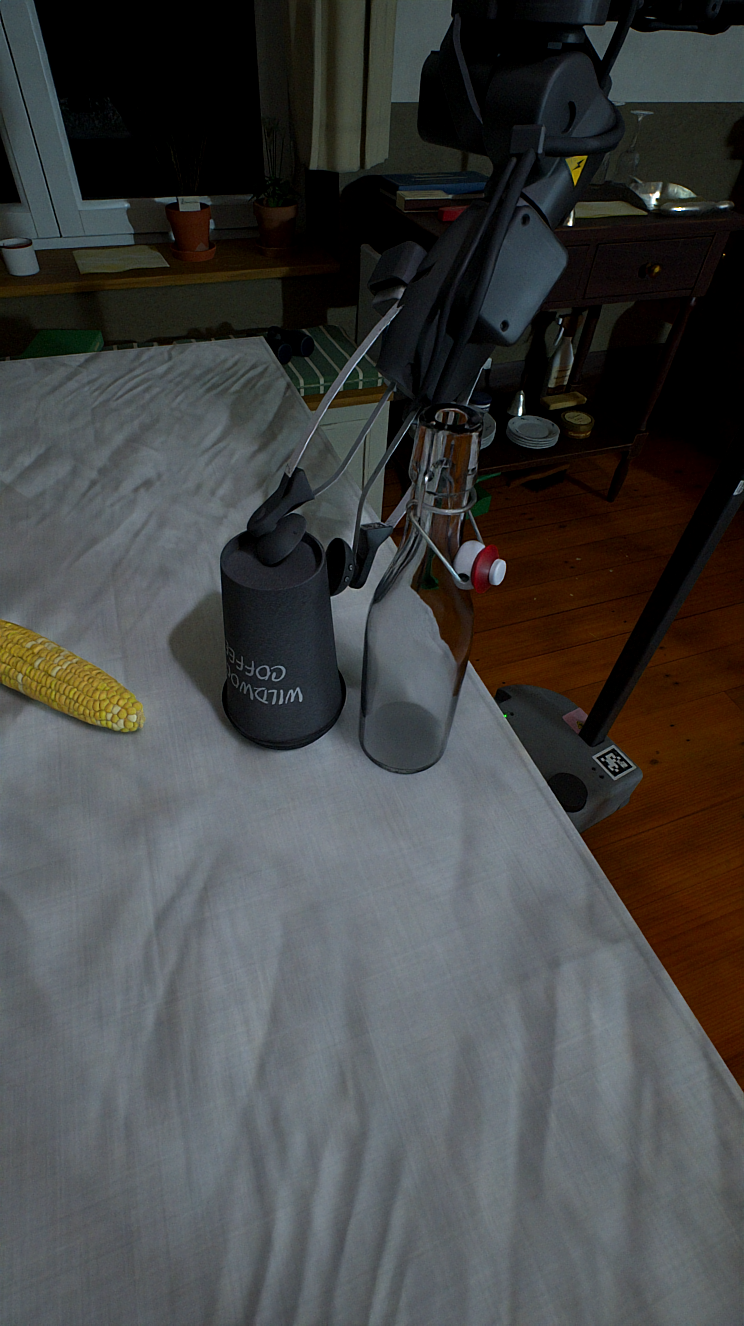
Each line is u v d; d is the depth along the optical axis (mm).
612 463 2231
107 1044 335
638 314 2066
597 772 1139
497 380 2048
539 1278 278
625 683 1040
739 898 1149
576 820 1098
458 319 333
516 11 276
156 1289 272
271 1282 275
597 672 1528
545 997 357
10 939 370
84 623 554
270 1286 274
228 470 738
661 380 1745
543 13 268
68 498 688
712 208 1434
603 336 2081
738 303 2057
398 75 1406
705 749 1378
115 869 401
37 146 1542
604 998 358
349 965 366
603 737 1175
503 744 478
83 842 413
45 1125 310
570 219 1331
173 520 666
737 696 1488
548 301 1455
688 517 2008
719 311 2133
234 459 756
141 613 565
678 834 1234
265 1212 290
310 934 377
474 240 300
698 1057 339
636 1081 330
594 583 1763
